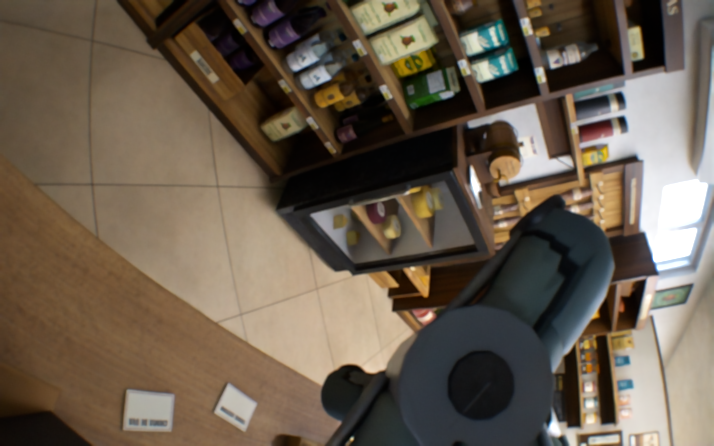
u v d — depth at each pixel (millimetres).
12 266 265
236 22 1236
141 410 351
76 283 324
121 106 1221
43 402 260
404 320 3010
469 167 1532
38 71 919
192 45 1378
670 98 1426
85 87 1085
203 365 447
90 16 1099
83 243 340
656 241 2216
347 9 1191
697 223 2078
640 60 1099
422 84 1477
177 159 1436
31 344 266
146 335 386
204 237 1499
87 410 298
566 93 1226
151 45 1352
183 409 402
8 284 258
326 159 1741
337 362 2137
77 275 327
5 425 201
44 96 941
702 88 1289
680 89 1371
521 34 1377
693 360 2881
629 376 2777
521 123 1783
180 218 1406
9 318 252
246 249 1701
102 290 350
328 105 1688
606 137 1550
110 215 1135
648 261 2011
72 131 1034
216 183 1609
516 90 1356
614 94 1412
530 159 1948
